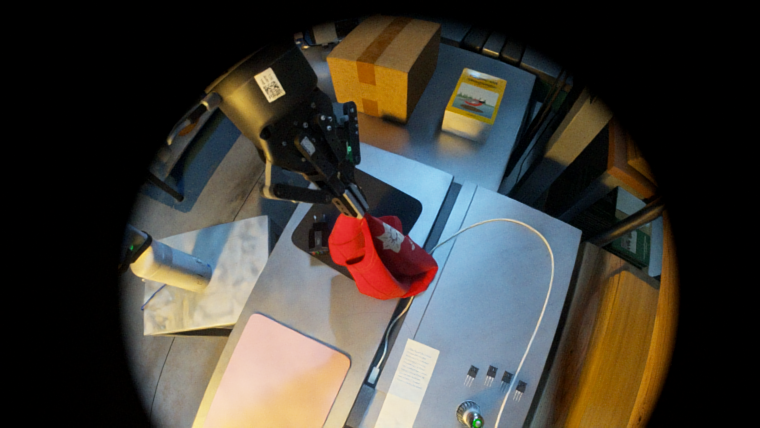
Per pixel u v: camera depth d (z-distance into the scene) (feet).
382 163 1.751
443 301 1.566
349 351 1.515
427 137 2.170
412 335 1.529
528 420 2.092
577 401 1.971
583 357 2.124
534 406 2.104
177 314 2.065
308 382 1.471
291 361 1.494
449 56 2.390
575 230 1.651
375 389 1.501
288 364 1.491
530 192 2.827
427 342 1.521
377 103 2.057
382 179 1.726
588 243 2.323
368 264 1.130
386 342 1.581
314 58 3.434
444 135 2.174
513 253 1.621
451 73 2.332
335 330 1.538
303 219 1.665
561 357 2.127
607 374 1.867
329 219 1.663
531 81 2.328
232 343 1.526
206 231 2.209
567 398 2.060
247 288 2.104
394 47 1.733
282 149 0.588
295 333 1.525
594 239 2.412
